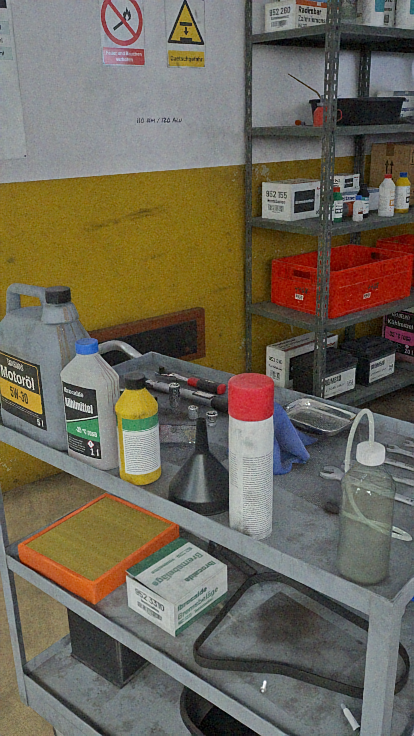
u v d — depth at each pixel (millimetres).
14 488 2832
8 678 1870
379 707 882
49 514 2641
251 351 3446
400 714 1092
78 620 1601
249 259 3236
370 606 843
